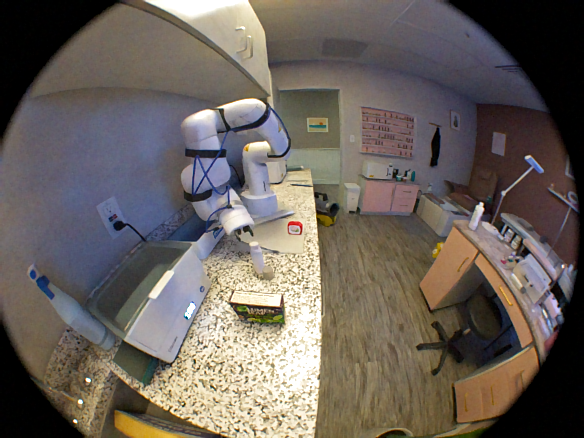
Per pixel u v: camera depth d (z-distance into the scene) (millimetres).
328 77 1564
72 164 156
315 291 330
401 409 355
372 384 585
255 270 388
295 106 2940
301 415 120
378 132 1932
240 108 288
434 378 443
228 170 380
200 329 257
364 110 1778
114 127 246
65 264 156
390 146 2015
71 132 118
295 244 475
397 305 1062
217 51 226
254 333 255
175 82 332
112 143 261
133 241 388
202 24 107
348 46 925
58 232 142
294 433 92
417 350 686
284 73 1602
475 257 550
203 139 294
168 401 115
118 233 329
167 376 159
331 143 3346
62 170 131
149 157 418
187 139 286
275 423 109
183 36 115
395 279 1298
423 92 1306
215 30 152
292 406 135
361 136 1979
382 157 2154
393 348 766
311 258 422
